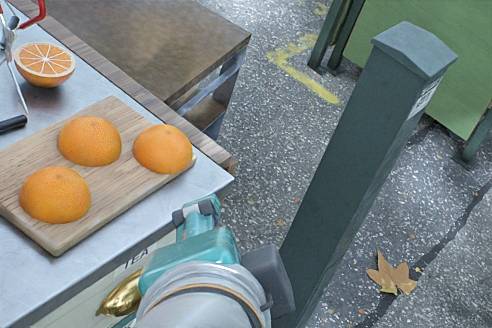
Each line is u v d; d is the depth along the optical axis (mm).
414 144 2848
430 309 2232
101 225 826
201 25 2094
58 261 779
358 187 1514
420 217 2536
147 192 881
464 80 2707
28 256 770
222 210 2220
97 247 810
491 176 2878
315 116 2746
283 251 1712
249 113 2615
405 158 2758
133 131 939
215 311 321
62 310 811
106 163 878
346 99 2905
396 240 2405
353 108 1438
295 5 3313
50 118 928
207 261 377
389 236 2407
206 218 463
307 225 1636
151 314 320
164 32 2003
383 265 2282
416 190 2639
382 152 1445
